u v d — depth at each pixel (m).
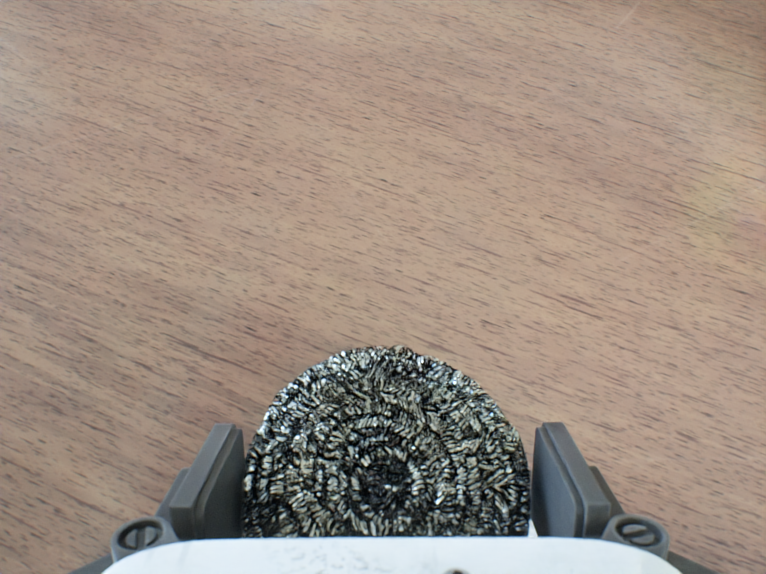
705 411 0.214
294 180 0.252
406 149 0.259
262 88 0.272
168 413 0.211
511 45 0.285
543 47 0.285
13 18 0.289
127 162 0.254
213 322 0.225
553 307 0.230
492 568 0.092
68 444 0.206
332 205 0.247
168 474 0.202
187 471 0.154
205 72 0.275
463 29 0.289
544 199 0.249
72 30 0.286
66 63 0.277
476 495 0.156
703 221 0.246
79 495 0.199
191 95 0.270
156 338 0.222
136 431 0.208
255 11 0.292
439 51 0.283
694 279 0.235
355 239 0.240
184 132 0.261
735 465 0.206
